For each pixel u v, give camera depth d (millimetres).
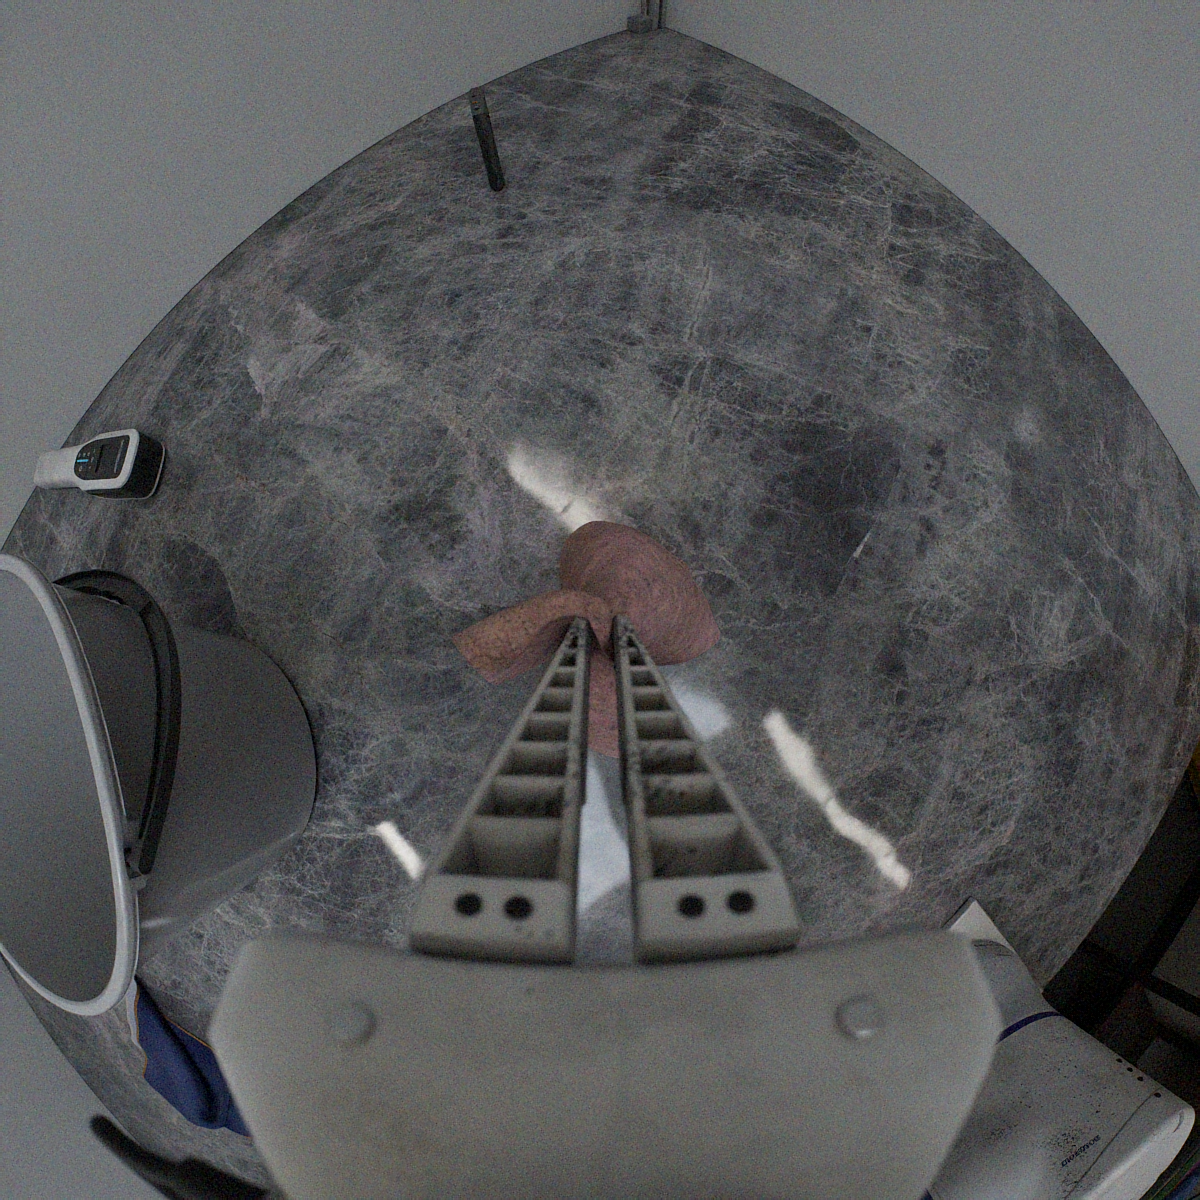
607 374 427
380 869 381
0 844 194
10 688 237
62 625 164
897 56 340
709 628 367
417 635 404
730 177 457
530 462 419
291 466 427
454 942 66
